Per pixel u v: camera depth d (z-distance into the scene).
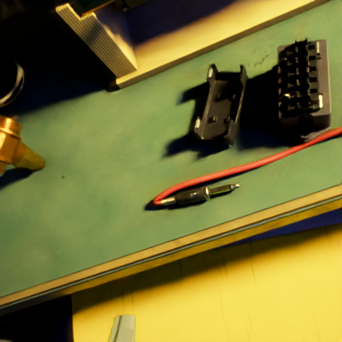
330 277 0.466
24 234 0.450
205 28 0.428
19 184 0.474
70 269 0.415
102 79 0.475
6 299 0.435
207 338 0.496
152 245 0.389
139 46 0.454
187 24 0.438
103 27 0.374
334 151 0.353
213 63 0.392
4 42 0.561
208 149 0.398
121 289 0.557
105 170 0.435
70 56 0.506
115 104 0.457
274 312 0.477
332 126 0.360
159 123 0.428
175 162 0.407
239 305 0.493
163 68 0.441
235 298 0.498
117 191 0.422
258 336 0.475
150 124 0.432
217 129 0.394
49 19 0.541
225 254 0.518
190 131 0.411
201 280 0.520
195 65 0.433
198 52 0.428
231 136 0.373
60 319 1.233
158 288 0.538
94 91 0.474
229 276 0.508
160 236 0.389
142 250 0.394
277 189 0.361
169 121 0.424
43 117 0.492
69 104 0.483
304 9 0.400
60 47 0.518
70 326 1.268
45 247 0.434
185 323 0.511
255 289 0.492
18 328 1.055
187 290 0.522
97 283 0.433
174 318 0.518
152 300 0.536
